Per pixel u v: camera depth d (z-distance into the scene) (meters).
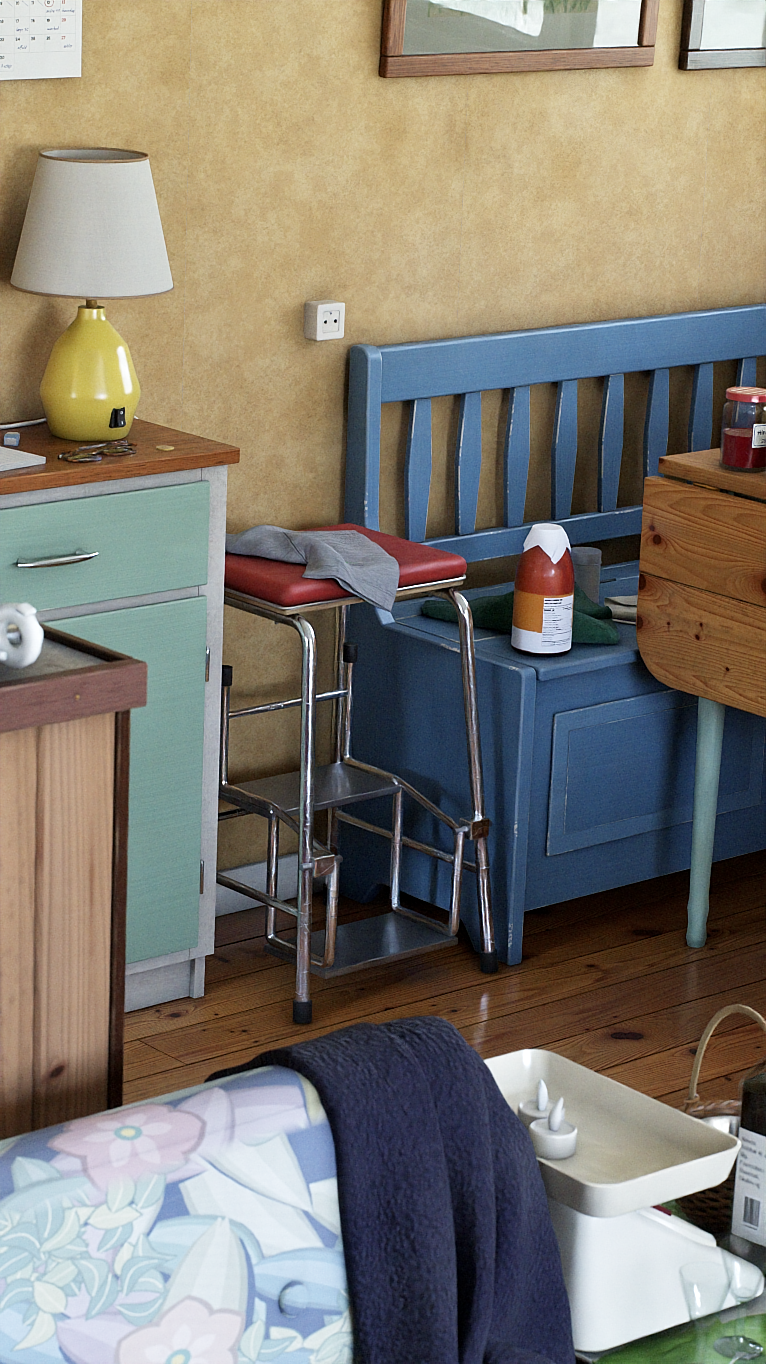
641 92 5.411
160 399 4.913
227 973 4.963
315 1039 2.459
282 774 5.034
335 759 5.177
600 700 5.066
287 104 4.944
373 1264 2.410
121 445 4.582
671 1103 4.556
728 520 4.864
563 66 5.262
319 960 4.825
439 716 5.074
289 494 5.115
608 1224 2.614
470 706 4.911
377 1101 2.413
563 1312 2.561
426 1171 2.417
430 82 5.115
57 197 4.527
